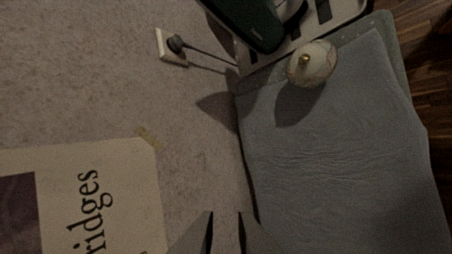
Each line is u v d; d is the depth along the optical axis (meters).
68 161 0.220
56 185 0.208
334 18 0.287
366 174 0.267
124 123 0.280
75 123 0.232
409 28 0.729
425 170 0.219
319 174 0.321
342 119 0.283
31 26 0.214
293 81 0.282
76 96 0.237
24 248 0.181
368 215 0.270
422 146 0.219
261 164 0.424
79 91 0.241
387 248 0.257
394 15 0.758
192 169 0.373
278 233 0.407
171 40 0.350
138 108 0.302
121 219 0.254
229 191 0.457
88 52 0.257
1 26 0.195
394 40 0.231
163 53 0.349
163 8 0.384
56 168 0.210
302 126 0.336
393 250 0.252
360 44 0.254
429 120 0.713
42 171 0.201
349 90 0.272
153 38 0.350
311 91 0.316
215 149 0.441
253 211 0.530
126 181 0.268
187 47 0.379
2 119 0.185
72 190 0.218
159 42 0.348
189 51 0.426
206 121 0.432
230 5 0.247
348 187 0.287
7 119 0.187
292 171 0.362
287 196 0.378
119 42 0.295
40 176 0.199
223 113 0.493
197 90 0.426
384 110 0.242
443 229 0.214
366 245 0.276
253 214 0.528
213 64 0.495
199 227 0.094
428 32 0.691
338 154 0.293
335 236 0.311
